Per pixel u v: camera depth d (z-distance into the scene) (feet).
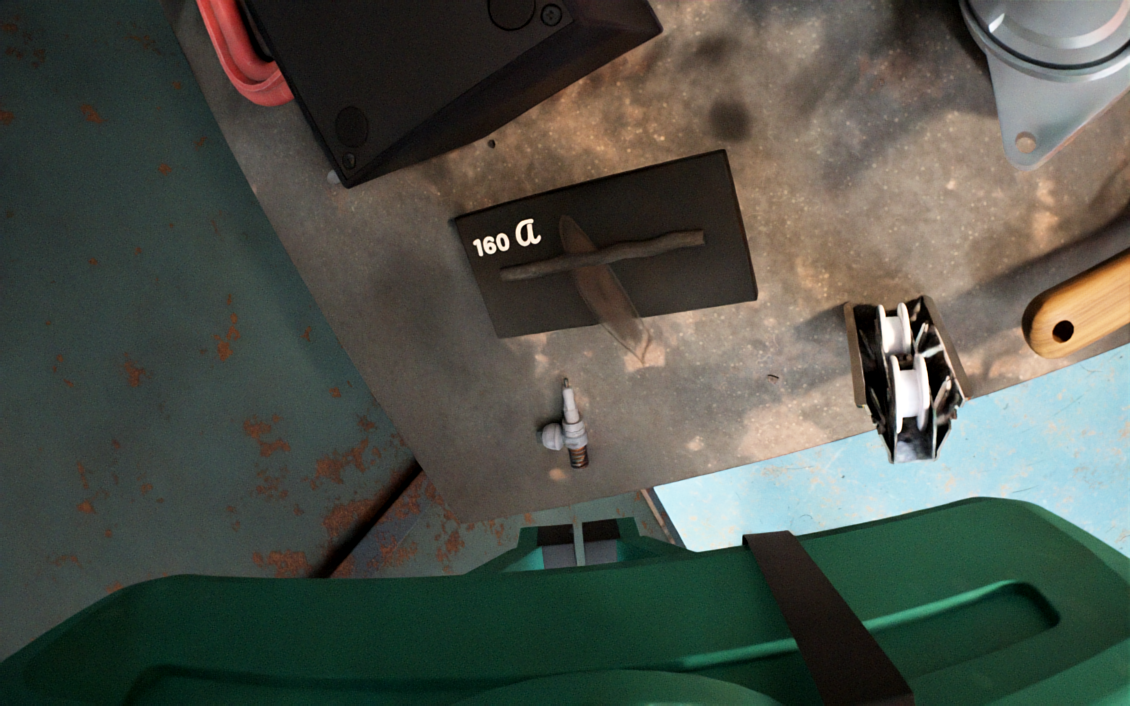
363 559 1.815
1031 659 0.187
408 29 0.480
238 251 1.843
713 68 0.676
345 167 0.567
